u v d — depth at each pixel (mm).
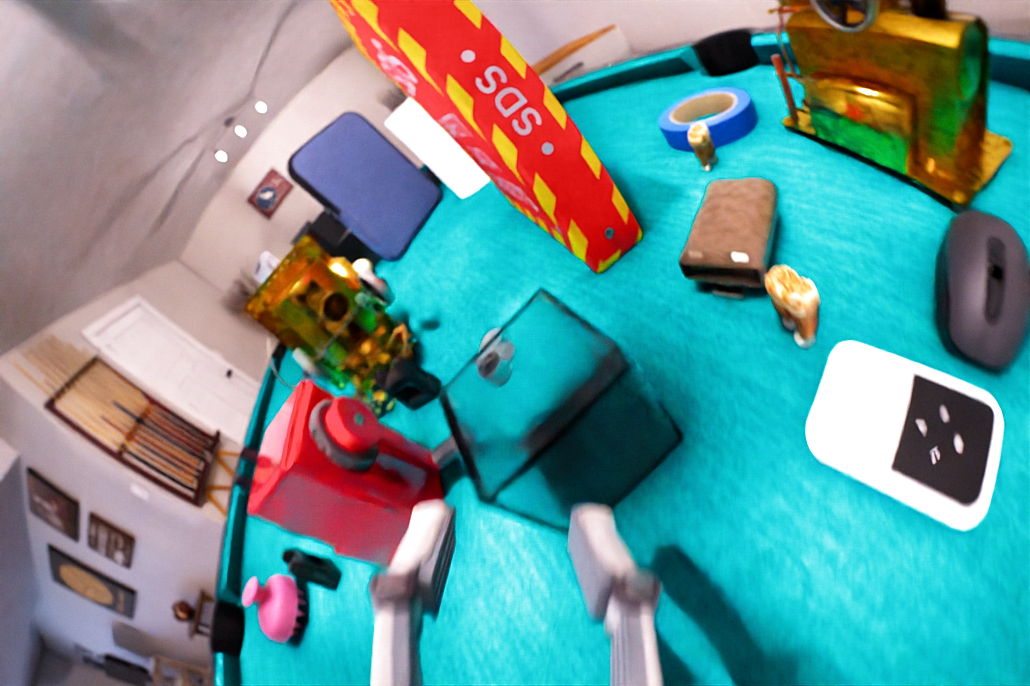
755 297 172
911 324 93
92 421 1014
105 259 1350
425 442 309
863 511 84
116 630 1218
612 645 60
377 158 681
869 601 63
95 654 1106
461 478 255
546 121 196
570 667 130
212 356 2464
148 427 1366
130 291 1883
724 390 161
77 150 572
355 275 412
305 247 401
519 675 140
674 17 927
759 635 88
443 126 351
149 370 1679
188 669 1748
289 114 2877
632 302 238
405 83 272
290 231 3505
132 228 1531
